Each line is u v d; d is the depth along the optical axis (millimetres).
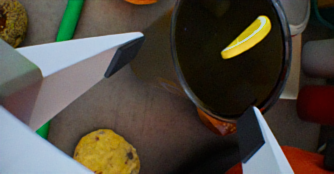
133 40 97
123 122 248
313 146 410
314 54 351
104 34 236
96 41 71
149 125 261
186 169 284
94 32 231
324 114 326
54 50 52
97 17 232
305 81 386
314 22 365
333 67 324
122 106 247
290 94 333
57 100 55
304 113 361
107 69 84
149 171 263
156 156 266
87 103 231
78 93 69
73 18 203
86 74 66
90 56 60
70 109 224
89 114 232
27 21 188
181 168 281
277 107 353
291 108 370
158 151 267
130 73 249
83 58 57
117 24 241
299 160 195
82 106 229
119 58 84
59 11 215
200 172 252
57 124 219
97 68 73
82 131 230
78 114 228
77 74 59
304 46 375
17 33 177
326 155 168
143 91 257
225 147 310
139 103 255
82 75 63
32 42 206
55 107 57
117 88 244
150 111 261
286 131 367
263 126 92
